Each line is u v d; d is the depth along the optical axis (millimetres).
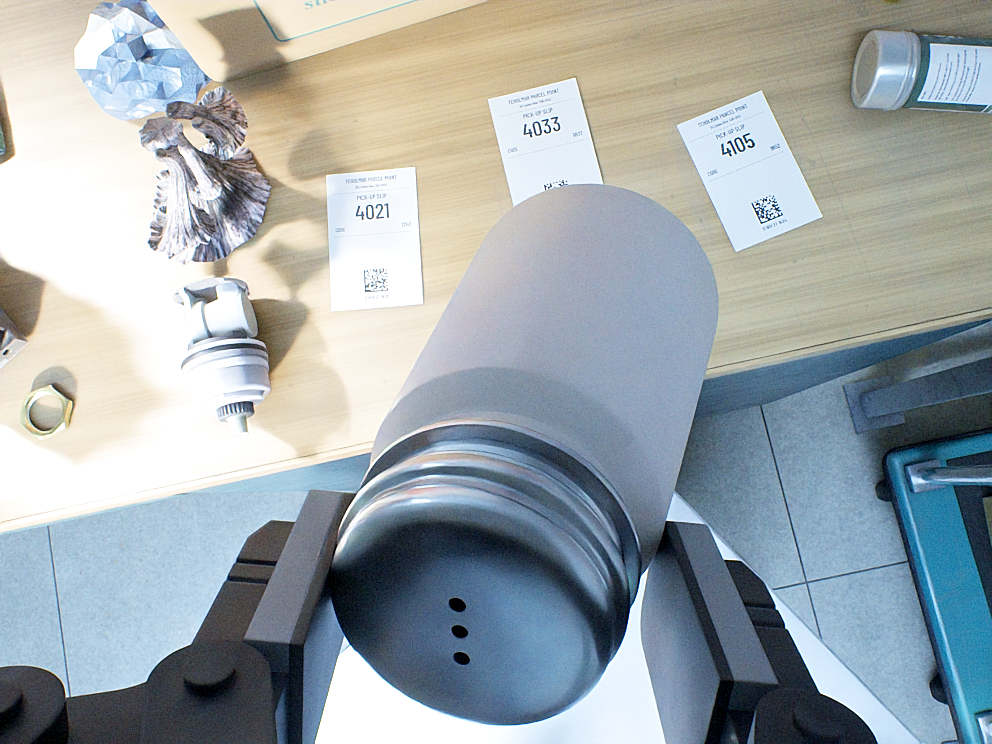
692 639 104
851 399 1338
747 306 509
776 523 1323
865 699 459
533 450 105
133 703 86
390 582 100
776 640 106
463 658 117
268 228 535
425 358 129
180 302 496
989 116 516
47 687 80
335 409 516
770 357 504
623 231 157
